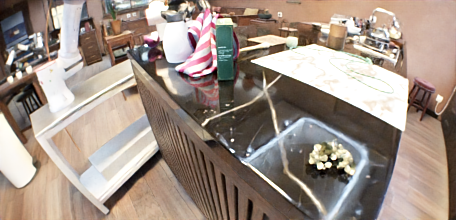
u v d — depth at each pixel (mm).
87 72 2897
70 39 551
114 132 1466
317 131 271
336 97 360
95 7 3090
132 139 1058
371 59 649
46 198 781
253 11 3378
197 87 388
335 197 175
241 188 267
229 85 395
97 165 854
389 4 1654
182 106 327
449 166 963
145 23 3927
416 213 757
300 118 298
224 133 267
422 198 833
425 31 1415
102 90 712
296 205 173
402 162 1148
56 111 565
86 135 1403
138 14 3973
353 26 1232
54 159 514
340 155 211
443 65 1364
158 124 673
